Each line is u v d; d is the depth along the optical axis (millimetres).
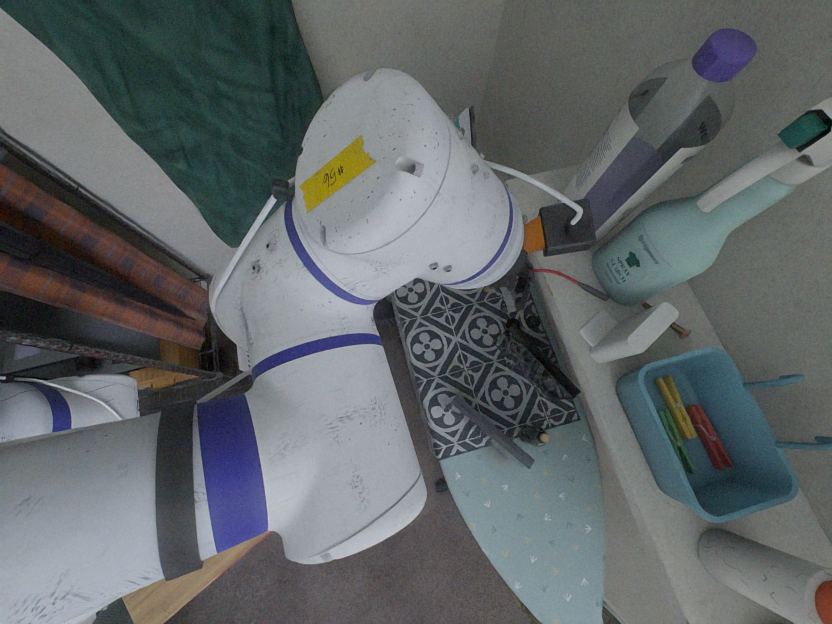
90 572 139
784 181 240
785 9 293
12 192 594
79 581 138
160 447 161
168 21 523
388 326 1676
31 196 620
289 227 208
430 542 1399
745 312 386
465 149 181
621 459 380
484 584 1356
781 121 314
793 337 346
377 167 157
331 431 196
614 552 817
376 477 195
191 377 1198
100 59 557
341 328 223
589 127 555
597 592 634
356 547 181
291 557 191
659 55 411
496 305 804
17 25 546
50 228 663
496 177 230
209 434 175
